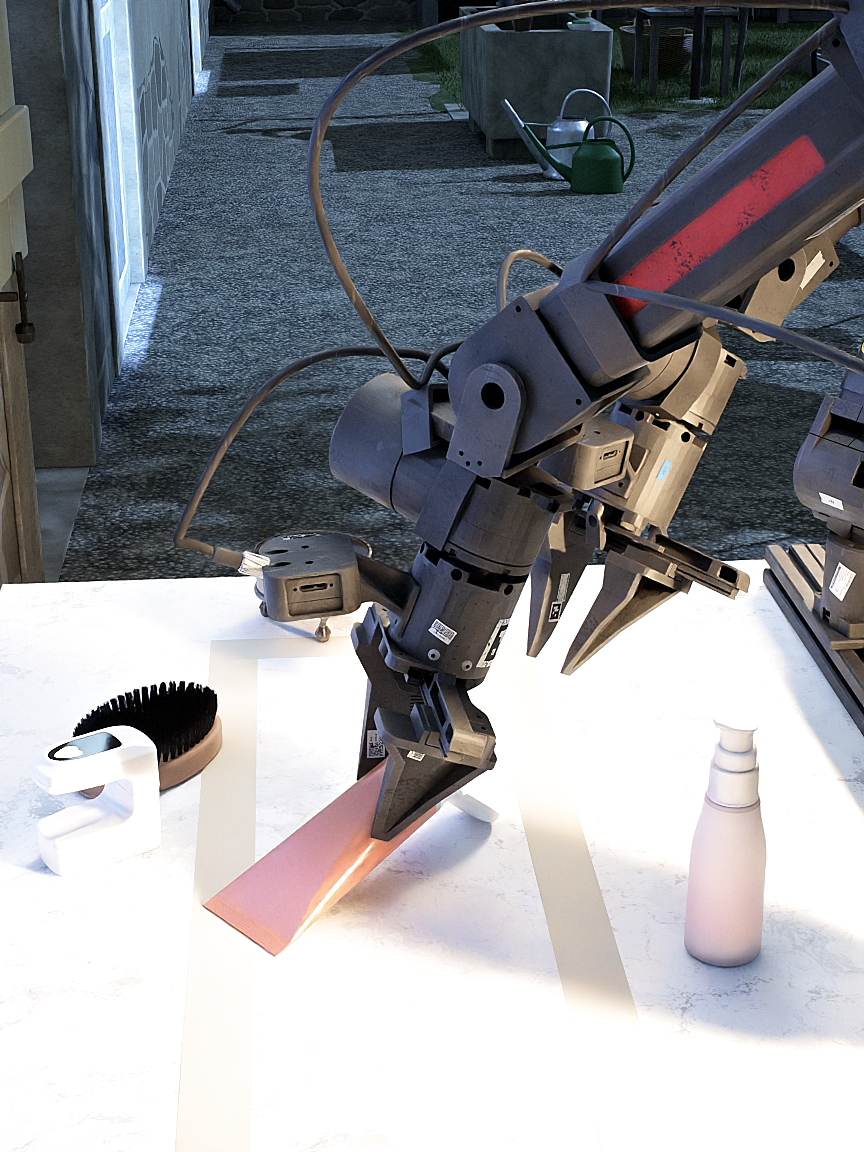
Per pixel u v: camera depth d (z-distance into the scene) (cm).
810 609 120.8
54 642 125.1
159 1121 78.6
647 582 104.4
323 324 539.3
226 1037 84.0
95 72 457.9
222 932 92.0
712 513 389.0
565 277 80.8
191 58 996.7
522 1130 78.0
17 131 241.2
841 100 71.4
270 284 587.2
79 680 119.5
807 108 72.3
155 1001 86.7
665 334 79.7
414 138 864.7
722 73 989.0
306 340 521.7
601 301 79.6
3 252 241.4
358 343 519.1
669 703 116.0
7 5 379.3
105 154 470.7
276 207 707.3
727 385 101.1
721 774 85.9
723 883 87.2
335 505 394.5
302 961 89.7
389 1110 79.2
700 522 384.0
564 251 631.5
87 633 126.5
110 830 97.2
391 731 88.1
